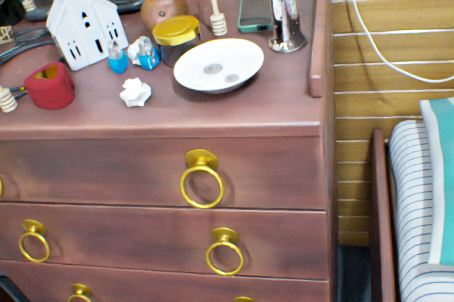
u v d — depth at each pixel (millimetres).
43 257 814
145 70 619
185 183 606
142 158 586
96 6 619
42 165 630
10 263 855
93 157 601
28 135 573
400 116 1010
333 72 896
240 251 662
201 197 621
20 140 601
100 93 596
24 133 572
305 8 675
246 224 646
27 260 843
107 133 547
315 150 529
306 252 670
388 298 740
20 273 877
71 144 590
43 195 680
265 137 527
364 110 1012
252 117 509
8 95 593
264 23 638
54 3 617
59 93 572
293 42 589
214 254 713
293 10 564
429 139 815
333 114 870
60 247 779
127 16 754
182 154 569
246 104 528
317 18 586
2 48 749
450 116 798
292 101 518
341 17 871
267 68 575
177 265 754
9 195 696
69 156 607
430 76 926
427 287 676
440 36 862
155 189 625
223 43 594
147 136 540
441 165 735
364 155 1104
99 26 633
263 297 782
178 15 633
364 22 870
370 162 1117
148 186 623
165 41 581
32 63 690
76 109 578
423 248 723
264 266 714
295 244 661
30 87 570
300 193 584
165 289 819
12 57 714
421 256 716
